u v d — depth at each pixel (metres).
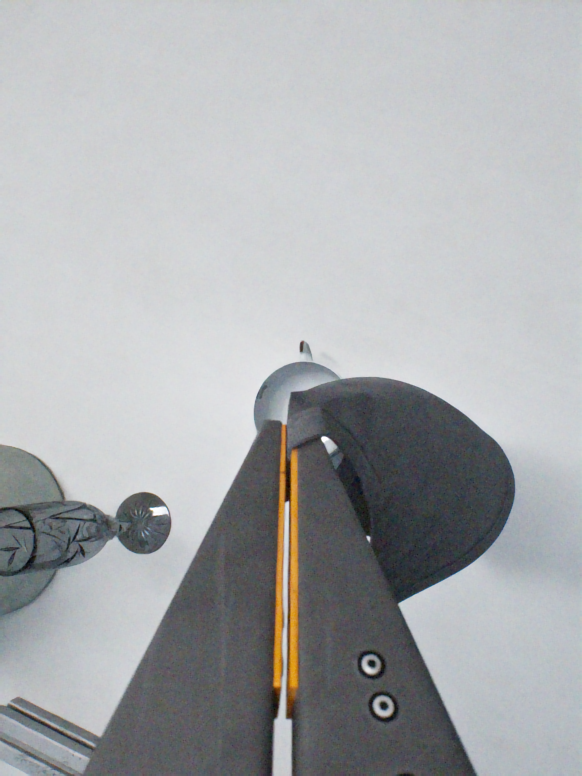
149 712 0.088
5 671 0.622
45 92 0.731
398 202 0.609
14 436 0.664
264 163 0.649
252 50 0.676
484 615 0.531
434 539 0.241
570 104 0.587
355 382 0.195
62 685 0.606
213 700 0.091
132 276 0.663
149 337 0.646
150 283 0.657
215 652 0.096
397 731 0.089
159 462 0.621
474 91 0.611
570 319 0.555
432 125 0.615
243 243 0.640
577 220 0.568
